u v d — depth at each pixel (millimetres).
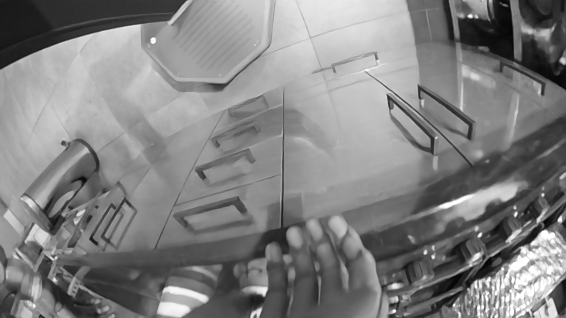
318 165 379
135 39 800
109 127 1089
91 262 348
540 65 324
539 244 171
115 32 759
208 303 76
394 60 657
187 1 531
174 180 569
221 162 471
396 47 842
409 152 312
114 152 1205
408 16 745
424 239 221
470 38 606
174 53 651
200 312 63
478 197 179
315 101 606
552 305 182
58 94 907
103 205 692
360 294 56
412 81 490
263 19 598
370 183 300
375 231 205
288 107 647
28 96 859
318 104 582
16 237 2151
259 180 415
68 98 937
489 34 570
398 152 323
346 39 840
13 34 81
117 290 595
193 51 652
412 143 324
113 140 1150
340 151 385
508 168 168
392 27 787
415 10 722
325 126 475
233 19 593
